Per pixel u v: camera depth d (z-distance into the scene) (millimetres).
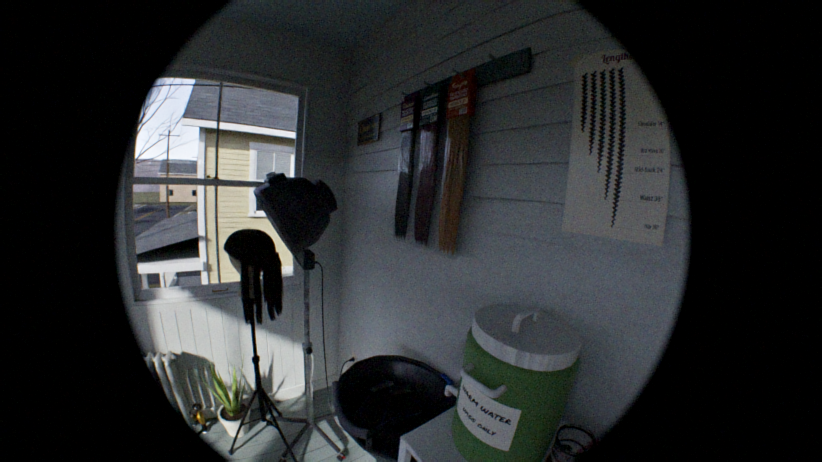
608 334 509
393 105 1186
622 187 485
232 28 1152
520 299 694
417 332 1078
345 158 1679
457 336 889
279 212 1012
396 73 1169
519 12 646
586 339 554
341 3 1101
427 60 983
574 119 558
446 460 453
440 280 965
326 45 1469
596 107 515
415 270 1089
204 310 1319
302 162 1538
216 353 1382
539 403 373
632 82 441
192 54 1068
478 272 816
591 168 535
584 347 555
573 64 544
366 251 1457
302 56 1404
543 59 612
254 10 1103
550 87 607
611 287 509
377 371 970
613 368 495
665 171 412
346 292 1704
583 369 549
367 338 1474
